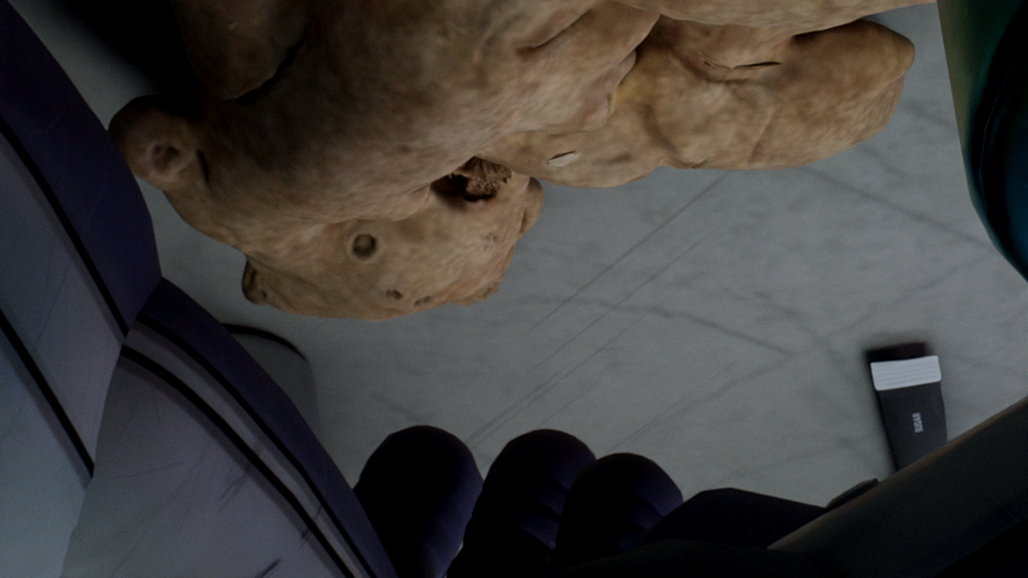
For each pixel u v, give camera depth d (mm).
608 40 324
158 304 158
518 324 424
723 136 348
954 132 394
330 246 360
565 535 249
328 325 419
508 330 426
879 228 412
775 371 444
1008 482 79
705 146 349
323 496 169
